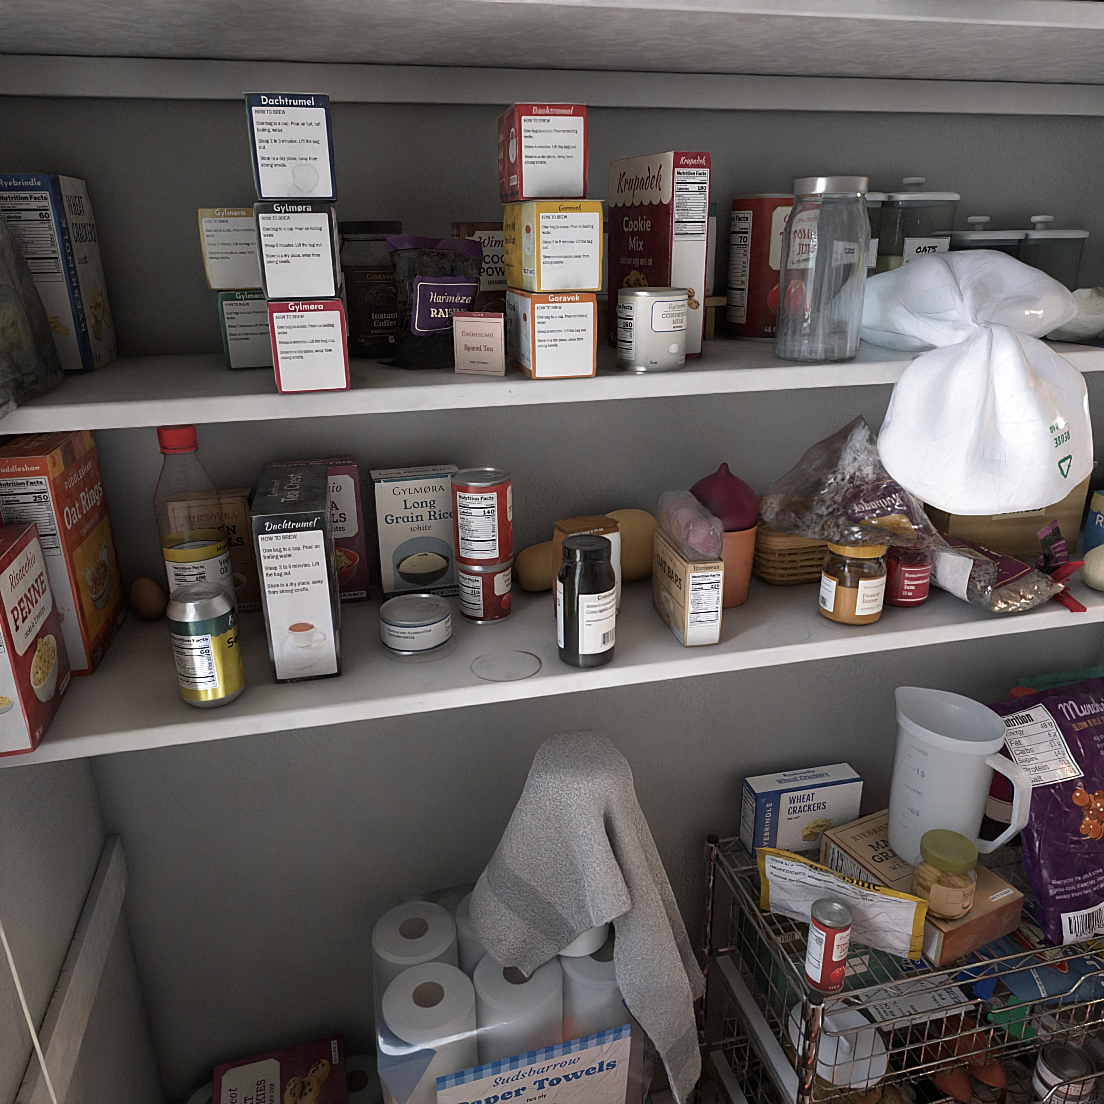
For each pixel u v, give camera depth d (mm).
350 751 1329
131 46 910
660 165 925
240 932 1389
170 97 983
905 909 1170
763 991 1468
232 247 919
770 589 1213
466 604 1116
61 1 732
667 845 1539
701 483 1133
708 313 1147
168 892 1335
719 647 1047
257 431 1143
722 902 1615
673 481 1309
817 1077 1478
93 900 1155
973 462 907
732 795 1537
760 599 1180
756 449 1324
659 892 1173
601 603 973
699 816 1534
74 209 941
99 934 1147
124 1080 1248
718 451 1310
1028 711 1349
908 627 1093
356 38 886
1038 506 913
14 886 938
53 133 984
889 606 1153
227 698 928
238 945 1396
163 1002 1398
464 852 1441
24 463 910
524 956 1156
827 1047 1353
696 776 1504
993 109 1215
